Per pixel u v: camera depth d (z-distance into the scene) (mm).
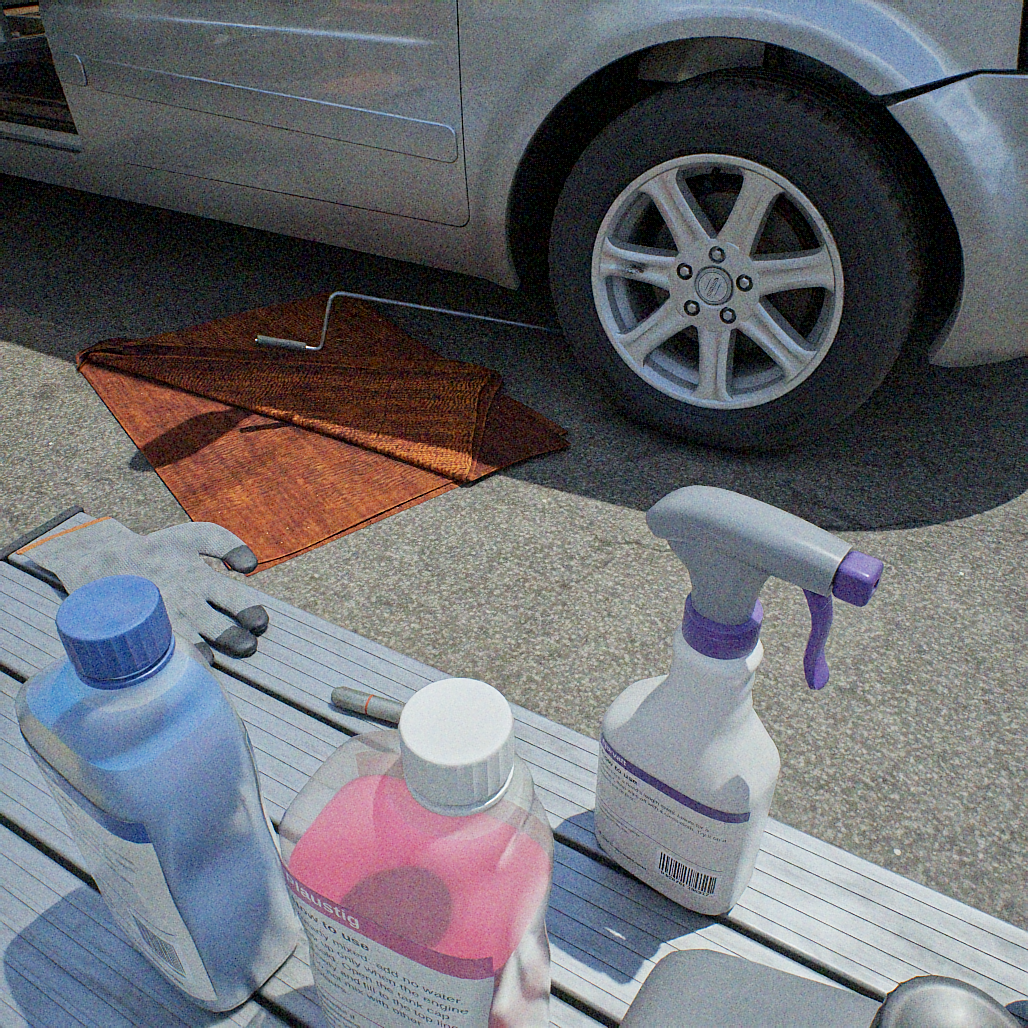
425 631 1370
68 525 779
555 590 1444
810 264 1488
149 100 2000
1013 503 1627
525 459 1759
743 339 1706
